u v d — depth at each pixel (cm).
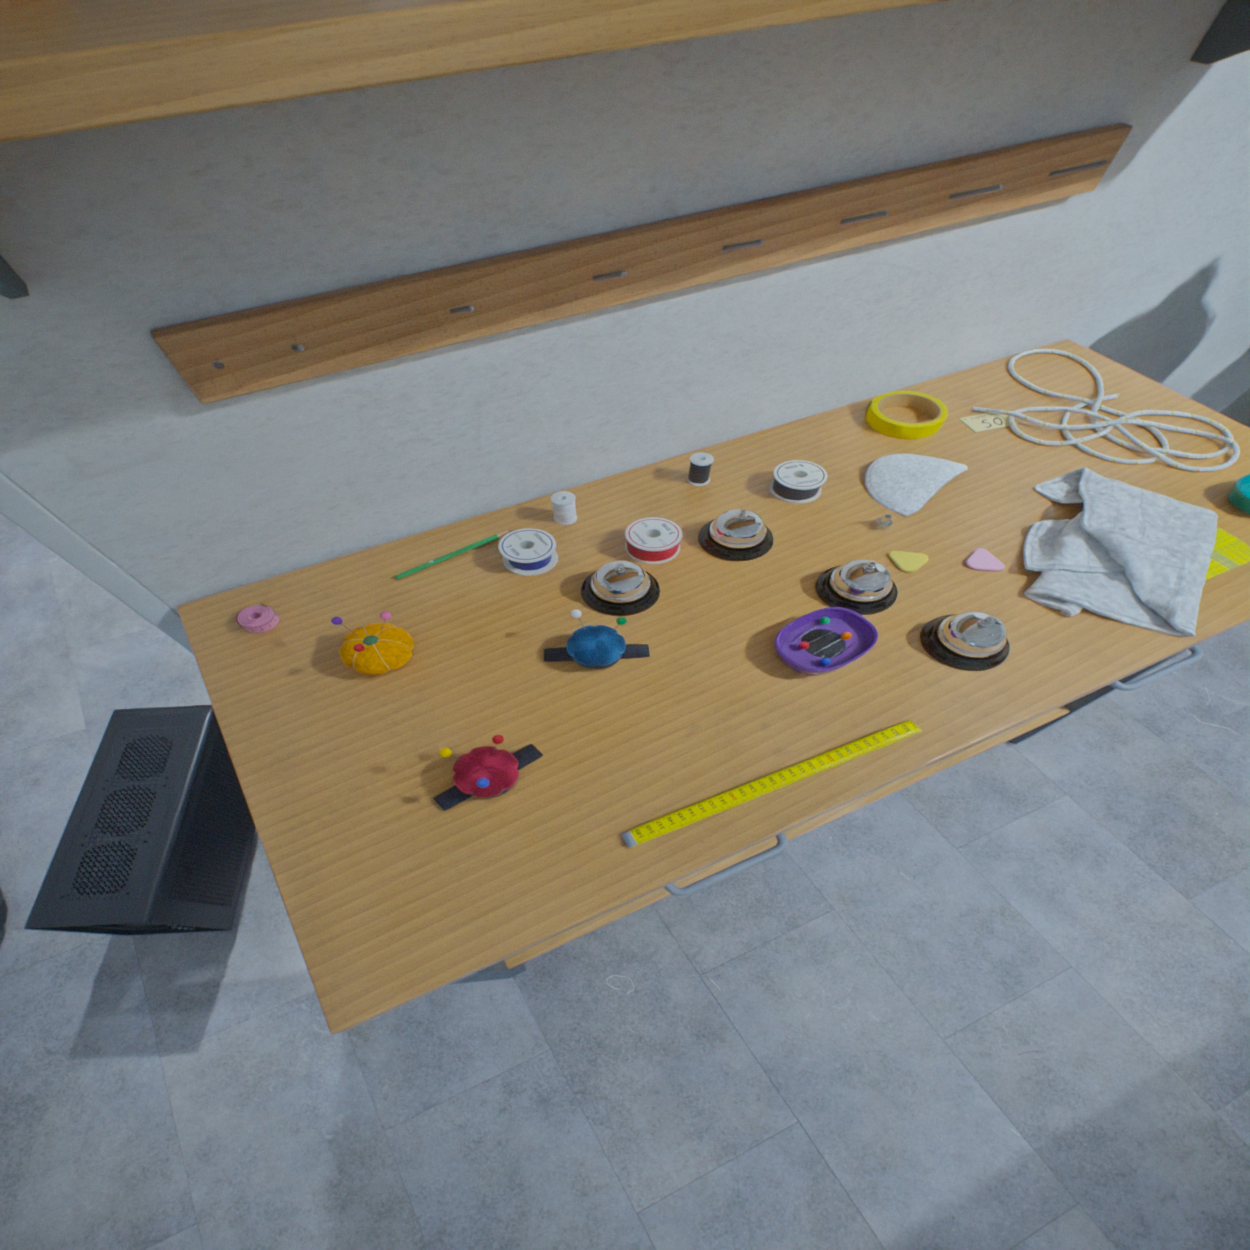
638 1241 107.2
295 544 76.8
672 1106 117.6
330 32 23.4
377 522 79.2
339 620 65.7
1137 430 90.8
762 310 75.3
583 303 63.0
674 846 58.6
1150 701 163.4
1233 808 147.2
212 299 51.5
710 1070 120.6
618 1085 119.5
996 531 80.2
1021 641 70.7
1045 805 148.4
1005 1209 108.7
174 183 44.5
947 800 149.6
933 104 62.2
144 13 24.1
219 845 131.9
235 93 23.7
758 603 74.4
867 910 136.2
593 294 62.6
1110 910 135.3
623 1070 120.8
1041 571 76.3
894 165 66.1
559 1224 108.6
